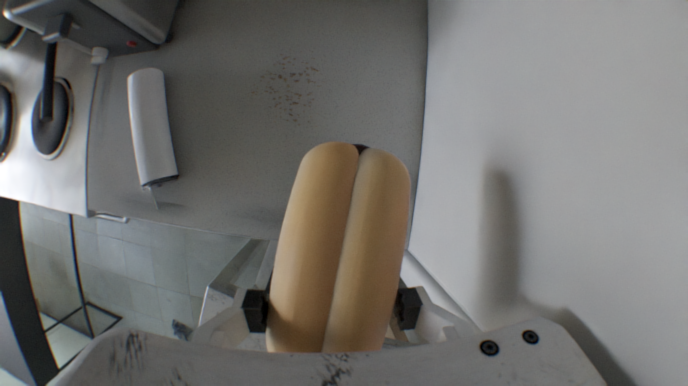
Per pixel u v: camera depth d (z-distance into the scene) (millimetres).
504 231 158
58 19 125
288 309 106
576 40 89
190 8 286
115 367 52
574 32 89
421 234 315
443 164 270
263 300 118
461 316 205
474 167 206
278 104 318
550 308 103
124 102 293
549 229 116
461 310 214
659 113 51
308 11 305
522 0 126
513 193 152
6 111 241
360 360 76
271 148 324
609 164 78
